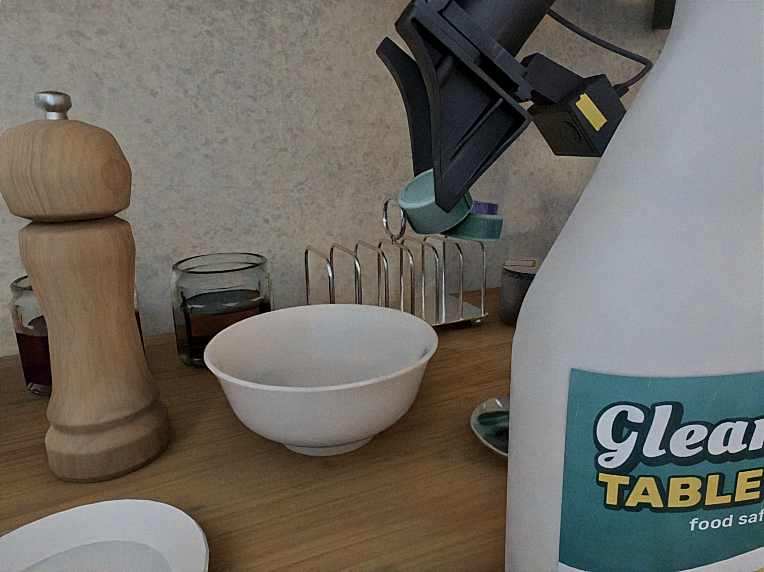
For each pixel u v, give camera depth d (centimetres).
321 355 33.6
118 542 21.2
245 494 24.4
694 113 12.7
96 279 24.1
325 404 23.1
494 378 35.5
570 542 14.3
